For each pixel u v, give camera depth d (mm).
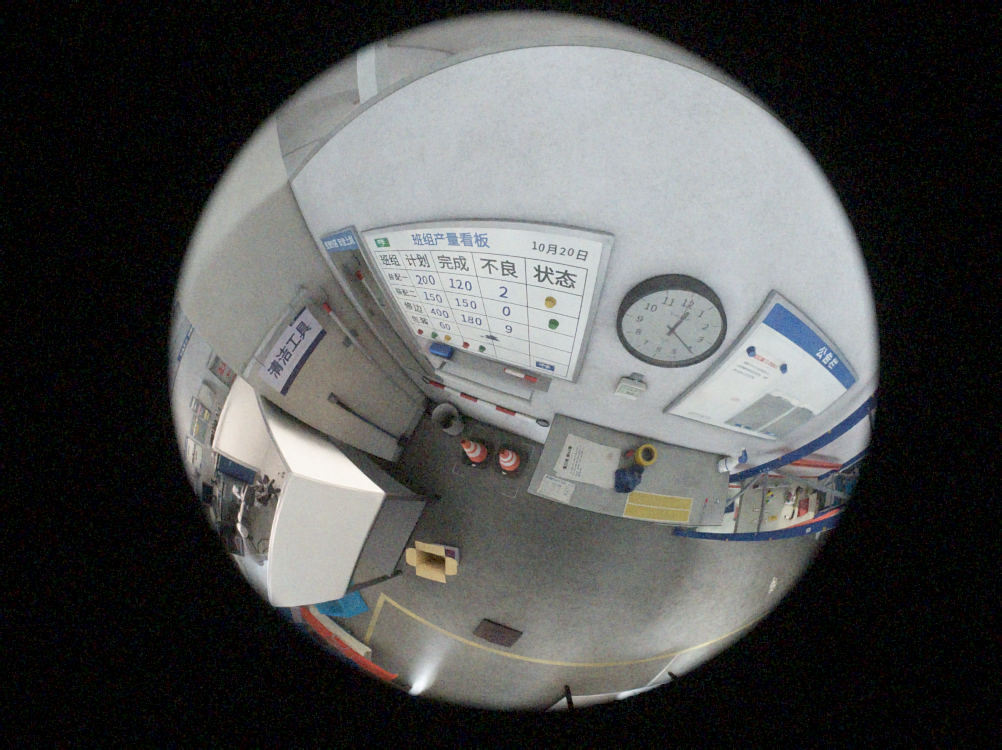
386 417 1564
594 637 704
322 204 452
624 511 835
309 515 426
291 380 678
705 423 696
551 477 970
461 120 228
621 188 277
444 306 724
